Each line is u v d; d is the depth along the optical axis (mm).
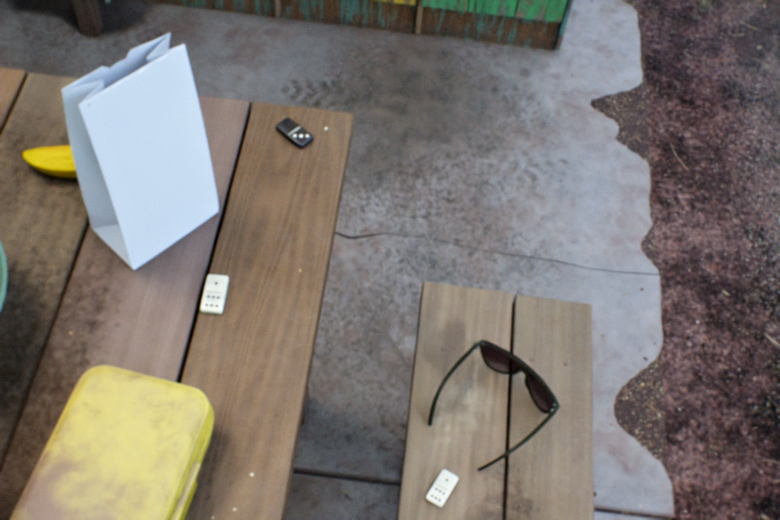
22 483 984
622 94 2400
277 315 1114
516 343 1463
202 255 1156
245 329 1102
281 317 1113
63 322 1092
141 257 1132
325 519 1744
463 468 1345
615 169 2255
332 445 1825
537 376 1369
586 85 2404
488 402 1405
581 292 2055
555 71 2425
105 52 2368
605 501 1795
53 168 1183
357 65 2395
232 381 1064
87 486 910
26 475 989
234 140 1260
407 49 2438
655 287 2073
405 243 2099
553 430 1386
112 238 1142
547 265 2089
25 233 1158
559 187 2214
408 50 2436
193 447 945
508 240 2120
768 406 1927
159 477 919
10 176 1205
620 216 2177
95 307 1107
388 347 1951
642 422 1896
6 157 1222
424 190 2185
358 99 2330
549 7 2310
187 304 1116
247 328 1102
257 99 2311
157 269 1141
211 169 1132
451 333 1466
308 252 1167
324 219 1196
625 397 1925
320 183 1227
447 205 2165
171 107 1031
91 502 902
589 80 2414
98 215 1128
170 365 1071
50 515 892
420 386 1413
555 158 2263
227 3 2454
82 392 964
